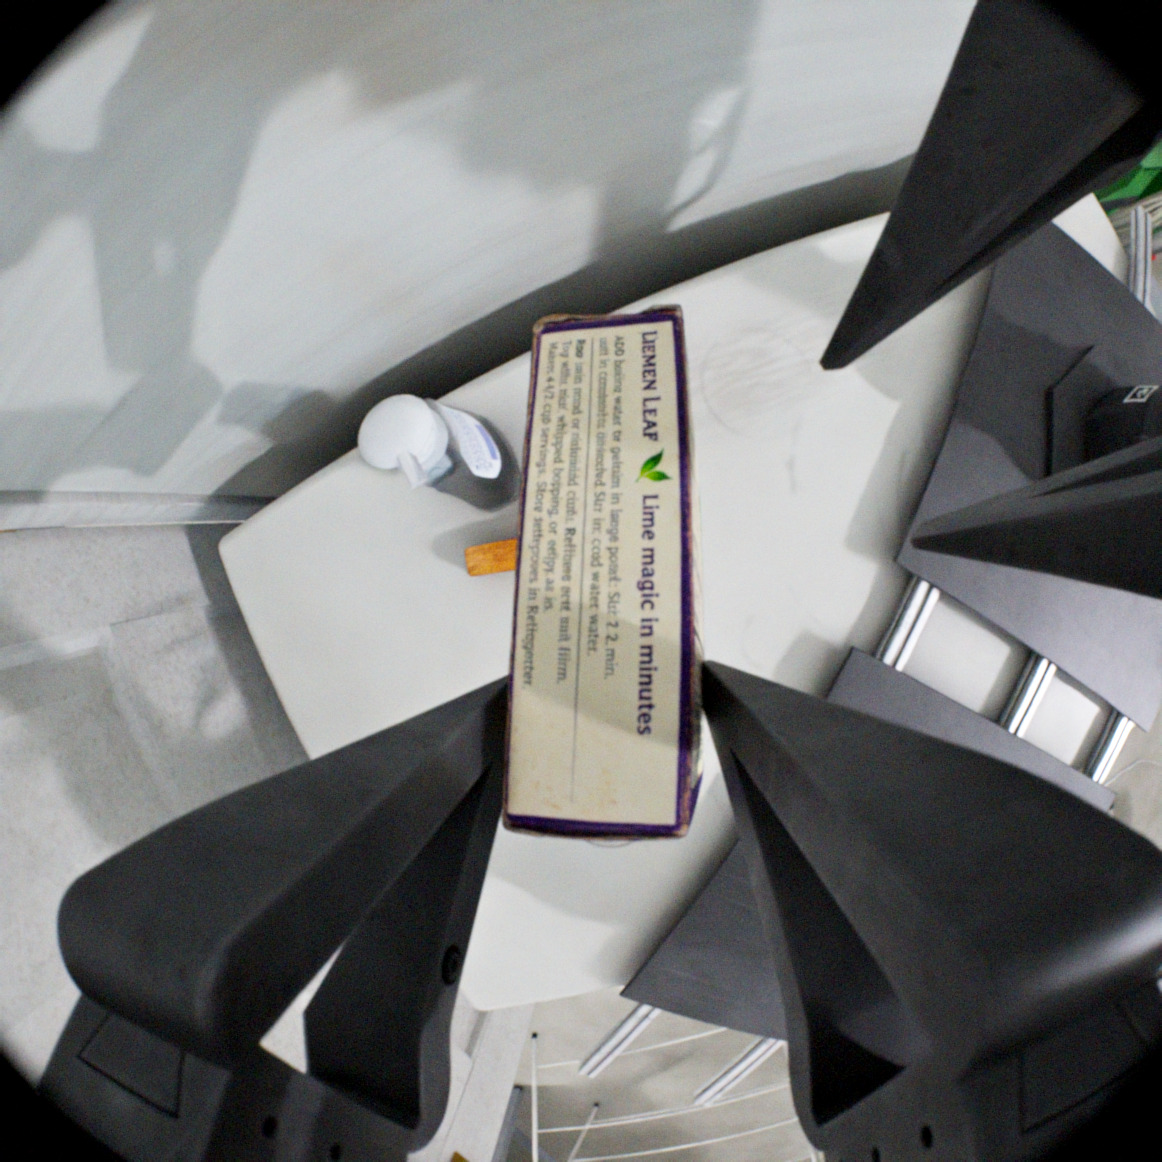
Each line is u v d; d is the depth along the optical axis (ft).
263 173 0.658
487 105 0.745
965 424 1.147
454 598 1.428
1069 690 1.243
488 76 0.671
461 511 1.404
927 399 1.233
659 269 1.773
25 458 0.873
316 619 1.484
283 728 2.005
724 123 1.009
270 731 1.940
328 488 1.443
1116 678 1.136
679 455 0.272
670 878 1.437
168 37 0.309
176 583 1.707
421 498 1.413
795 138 1.135
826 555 1.308
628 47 0.690
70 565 1.245
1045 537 0.173
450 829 0.243
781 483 1.305
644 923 1.462
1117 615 1.122
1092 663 1.146
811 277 1.239
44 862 0.814
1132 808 3.729
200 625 1.762
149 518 1.554
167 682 1.508
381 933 0.201
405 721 0.243
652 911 1.455
